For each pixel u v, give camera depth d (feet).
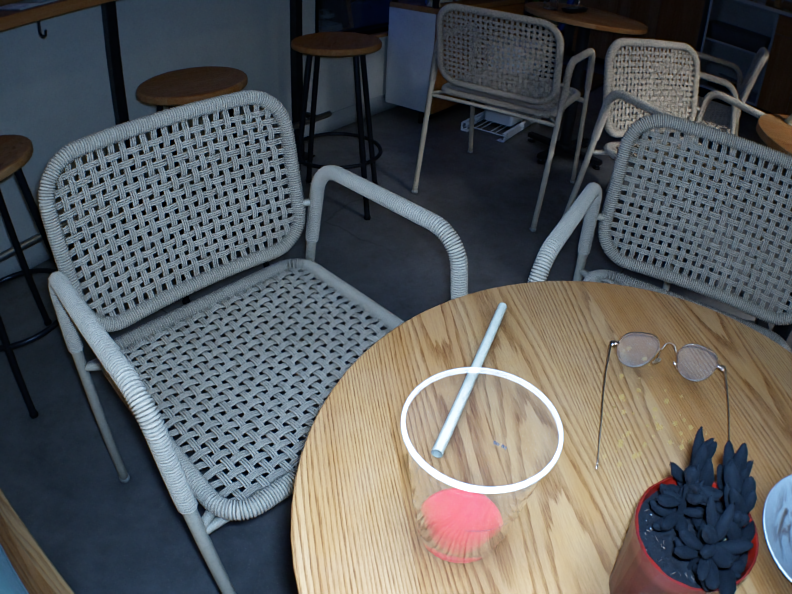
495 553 1.312
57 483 4.016
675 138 3.528
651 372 1.839
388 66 10.219
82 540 3.655
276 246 3.845
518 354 1.888
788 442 1.584
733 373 1.843
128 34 6.130
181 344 3.323
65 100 5.841
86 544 3.634
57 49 5.465
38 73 5.404
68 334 2.914
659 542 1.061
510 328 1.992
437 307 2.067
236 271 3.683
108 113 6.403
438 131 10.141
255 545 3.816
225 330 3.461
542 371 1.827
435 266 6.695
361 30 9.608
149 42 6.422
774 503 1.344
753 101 13.255
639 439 1.607
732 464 0.951
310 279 3.902
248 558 3.727
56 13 4.336
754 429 1.633
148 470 4.237
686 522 1.021
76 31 5.554
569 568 1.277
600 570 1.269
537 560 1.296
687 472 0.974
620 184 3.768
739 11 13.360
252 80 8.060
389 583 1.240
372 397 1.708
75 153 2.697
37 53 5.284
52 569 2.116
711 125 7.277
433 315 2.030
